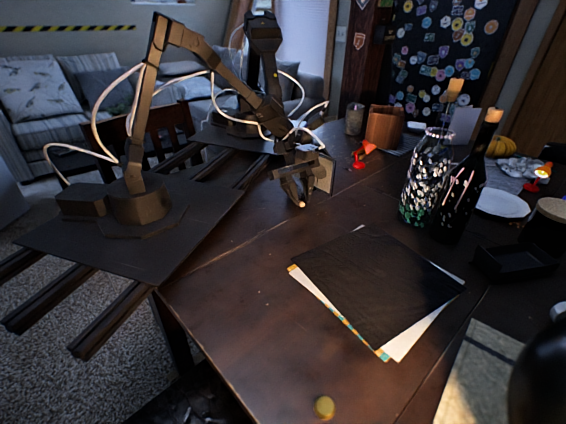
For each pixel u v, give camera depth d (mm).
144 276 603
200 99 3426
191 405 706
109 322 525
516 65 1950
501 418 442
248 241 753
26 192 2610
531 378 299
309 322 567
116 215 717
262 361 505
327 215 850
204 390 733
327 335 546
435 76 2322
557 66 1817
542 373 292
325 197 927
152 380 1366
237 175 1029
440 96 2348
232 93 3809
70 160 2224
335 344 532
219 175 1026
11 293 1744
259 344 529
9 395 1311
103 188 766
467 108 1205
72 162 2199
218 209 797
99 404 1285
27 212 2377
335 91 3055
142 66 587
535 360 309
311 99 2904
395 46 2459
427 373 496
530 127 2014
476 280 663
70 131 2721
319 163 865
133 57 3584
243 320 567
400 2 2314
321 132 1379
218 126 1300
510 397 319
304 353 517
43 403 1287
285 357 511
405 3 2291
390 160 1152
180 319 566
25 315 534
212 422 680
